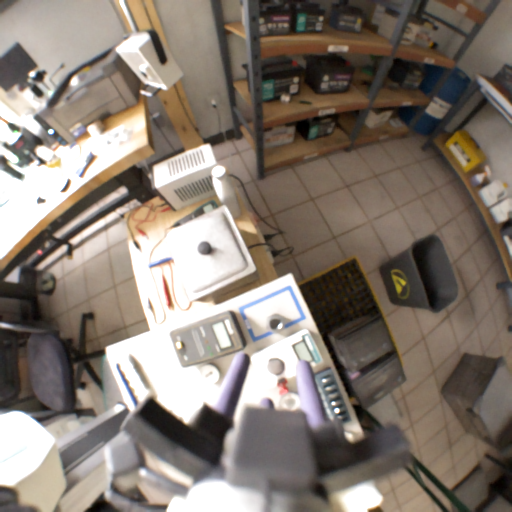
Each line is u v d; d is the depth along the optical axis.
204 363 0.302
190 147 1.314
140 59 0.244
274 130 1.103
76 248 1.234
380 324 0.741
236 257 0.405
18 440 0.140
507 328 0.911
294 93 0.871
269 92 0.815
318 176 1.308
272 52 0.505
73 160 0.443
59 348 0.593
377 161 1.345
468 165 1.057
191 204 0.608
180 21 0.498
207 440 0.067
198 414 0.083
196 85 0.891
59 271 1.186
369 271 1.124
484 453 0.594
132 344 0.310
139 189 0.844
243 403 0.281
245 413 0.068
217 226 0.424
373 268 1.128
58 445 0.278
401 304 0.941
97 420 0.508
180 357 0.280
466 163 1.068
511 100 0.456
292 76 0.758
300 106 0.857
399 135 1.356
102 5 0.276
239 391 0.123
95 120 0.431
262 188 1.291
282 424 0.063
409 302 0.853
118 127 0.466
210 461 0.057
